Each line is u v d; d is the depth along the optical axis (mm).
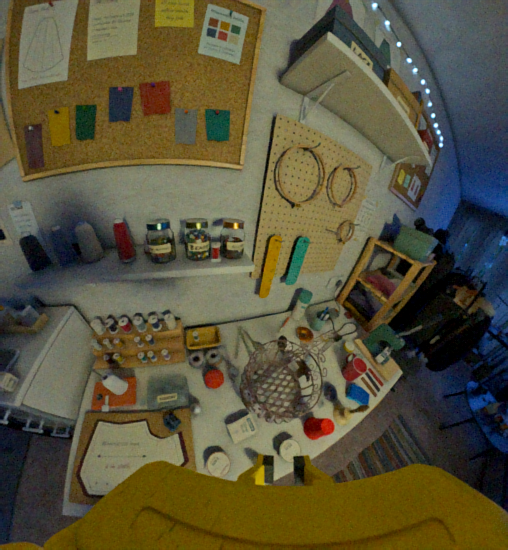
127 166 264
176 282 515
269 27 138
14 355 147
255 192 427
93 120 161
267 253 523
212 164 327
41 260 196
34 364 172
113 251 338
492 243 964
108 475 142
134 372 427
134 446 231
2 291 203
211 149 307
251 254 560
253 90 238
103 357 386
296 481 59
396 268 1313
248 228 493
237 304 698
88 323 455
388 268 1057
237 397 441
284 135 326
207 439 310
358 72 143
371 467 490
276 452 298
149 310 541
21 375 132
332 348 661
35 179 156
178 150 282
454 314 594
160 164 290
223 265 354
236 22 116
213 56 165
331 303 976
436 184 745
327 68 160
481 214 1057
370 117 273
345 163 426
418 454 456
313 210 507
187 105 225
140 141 236
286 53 191
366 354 610
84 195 250
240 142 317
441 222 1294
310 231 561
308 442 322
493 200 697
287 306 860
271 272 579
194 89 206
